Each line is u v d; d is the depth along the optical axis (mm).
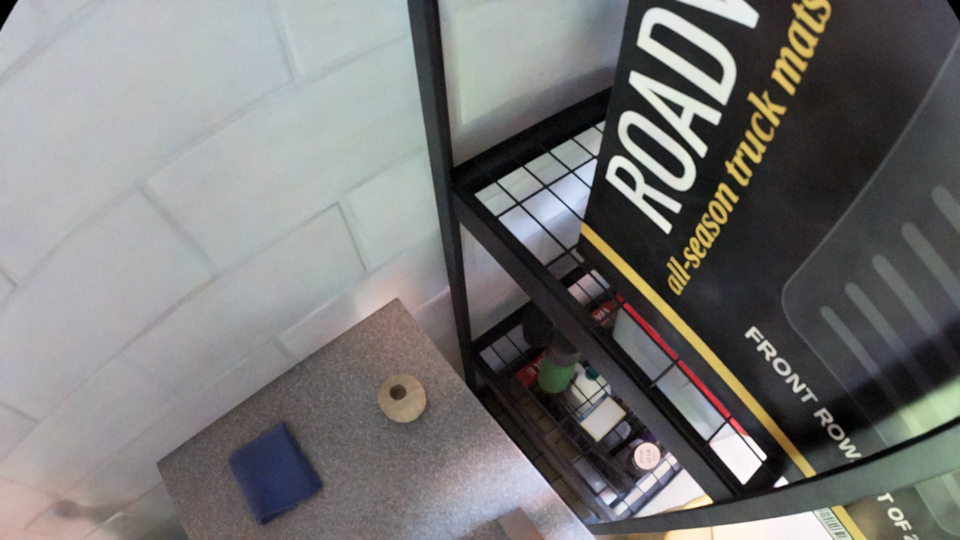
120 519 792
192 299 577
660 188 411
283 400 829
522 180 918
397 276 879
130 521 828
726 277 398
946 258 187
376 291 870
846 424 333
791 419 405
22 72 225
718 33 261
